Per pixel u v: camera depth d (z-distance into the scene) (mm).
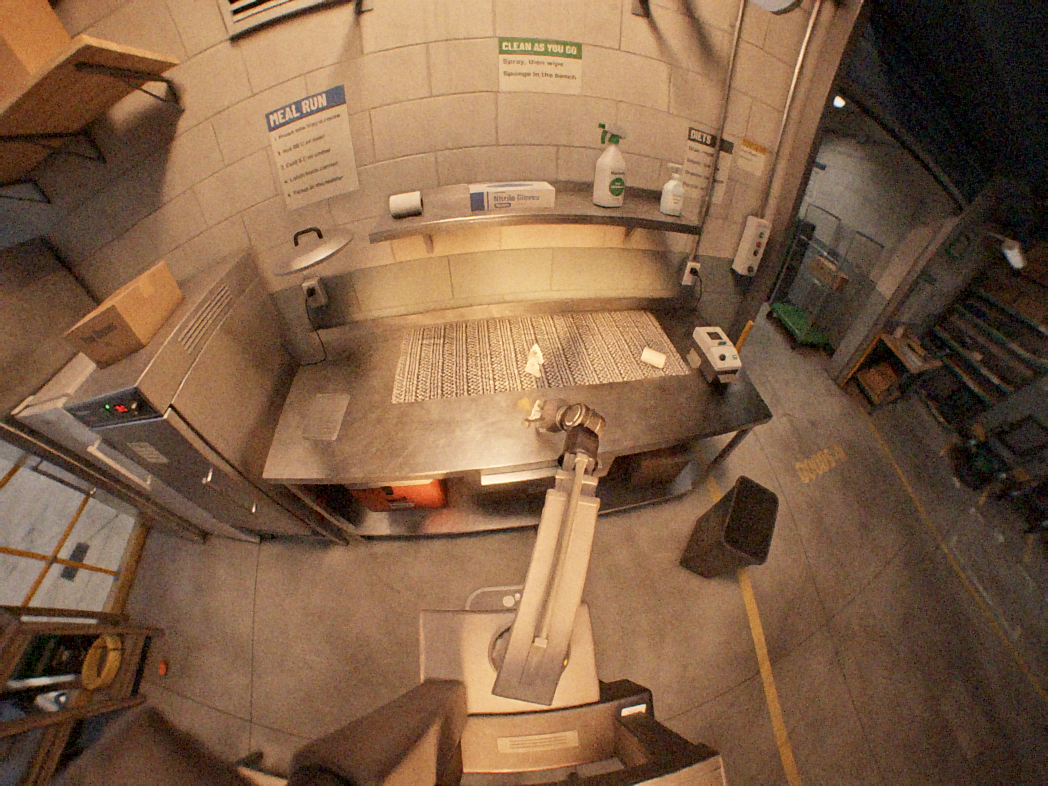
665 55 508
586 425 646
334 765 87
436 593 1361
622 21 432
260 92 430
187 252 724
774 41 374
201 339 616
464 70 568
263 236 830
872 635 733
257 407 919
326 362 1159
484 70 576
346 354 1186
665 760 164
